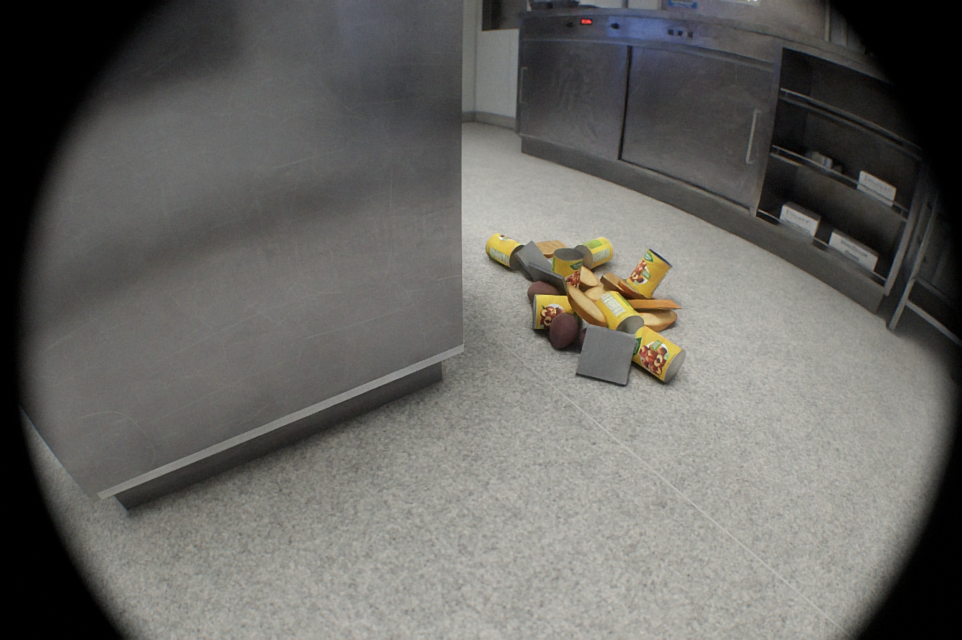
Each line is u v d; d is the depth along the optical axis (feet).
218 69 1.025
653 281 3.262
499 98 10.687
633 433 2.323
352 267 1.805
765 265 4.349
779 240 4.535
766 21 4.306
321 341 1.890
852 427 2.226
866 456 1.992
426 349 2.322
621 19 4.894
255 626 1.299
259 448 2.050
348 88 1.372
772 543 1.641
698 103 4.724
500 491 2.015
